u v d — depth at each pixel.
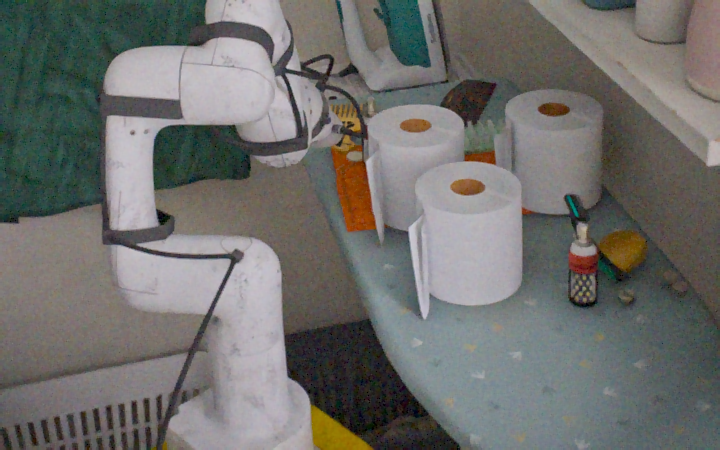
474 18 2.125
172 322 2.317
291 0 2.131
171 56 1.233
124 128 1.234
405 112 1.538
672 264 1.414
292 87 1.361
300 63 1.481
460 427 1.190
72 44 1.996
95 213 2.202
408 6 1.888
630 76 1.064
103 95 1.225
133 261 1.254
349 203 1.565
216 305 1.203
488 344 1.294
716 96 0.997
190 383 2.316
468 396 1.222
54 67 2.007
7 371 2.280
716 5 0.978
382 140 1.472
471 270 1.341
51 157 2.040
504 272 1.353
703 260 1.411
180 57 1.230
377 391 2.447
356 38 1.917
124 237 1.249
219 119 1.230
